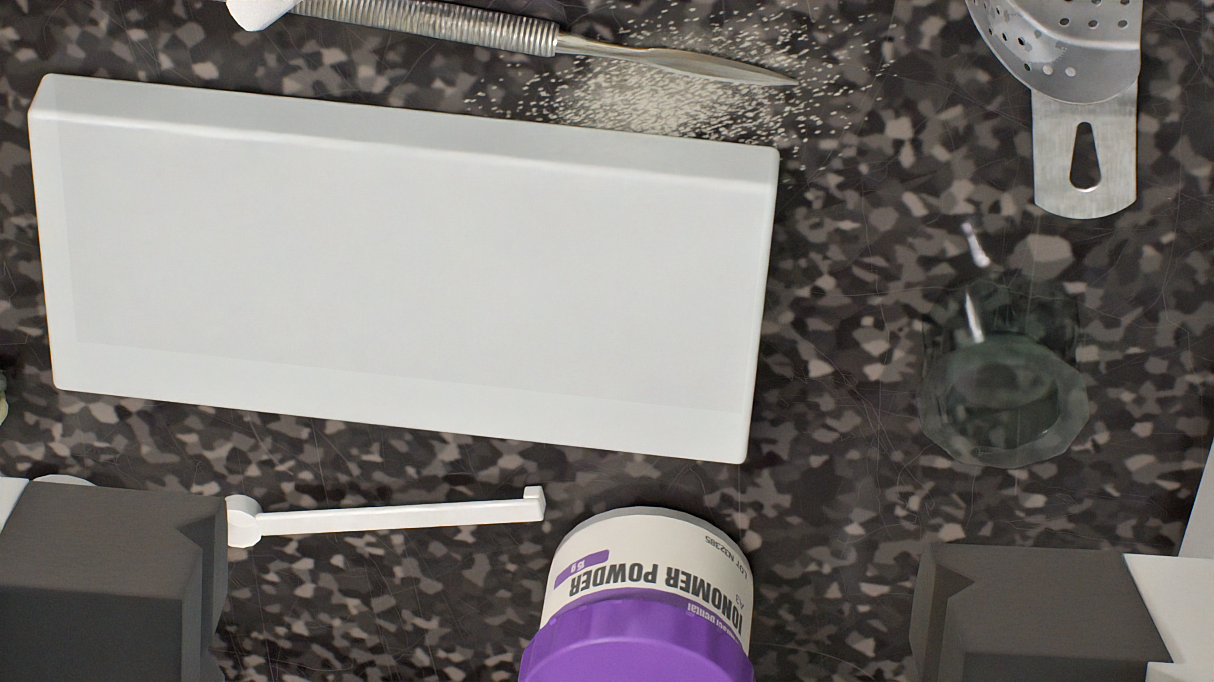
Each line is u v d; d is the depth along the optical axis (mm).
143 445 647
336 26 565
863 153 572
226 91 577
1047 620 131
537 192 568
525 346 595
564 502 644
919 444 621
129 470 652
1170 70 550
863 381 611
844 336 603
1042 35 545
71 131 571
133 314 601
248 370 608
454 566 661
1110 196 570
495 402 606
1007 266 586
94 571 128
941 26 550
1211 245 577
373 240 581
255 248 585
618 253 576
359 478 646
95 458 651
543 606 666
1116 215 575
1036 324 595
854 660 667
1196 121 557
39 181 580
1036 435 615
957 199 576
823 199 580
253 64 574
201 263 590
